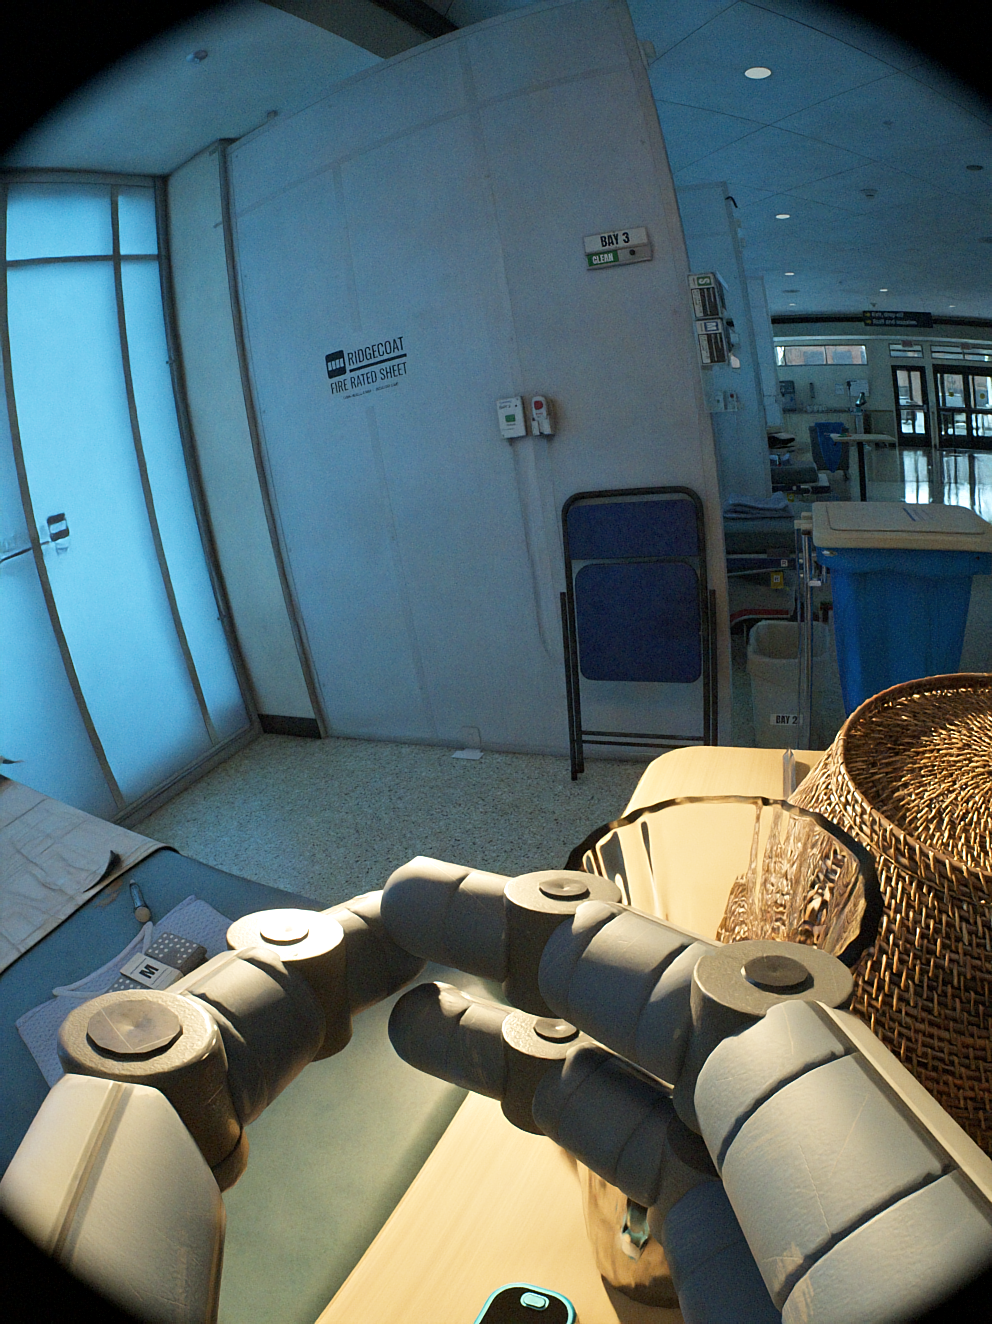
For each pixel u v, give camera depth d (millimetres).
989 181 3365
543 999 78
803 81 2450
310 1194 404
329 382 2201
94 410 2044
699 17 1880
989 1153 147
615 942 72
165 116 1509
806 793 288
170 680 2541
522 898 84
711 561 1939
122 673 2309
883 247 6333
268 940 86
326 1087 518
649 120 1407
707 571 1957
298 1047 73
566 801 2153
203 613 2700
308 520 2488
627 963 69
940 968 177
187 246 2138
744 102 2864
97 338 1978
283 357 2232
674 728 2216
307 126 1761
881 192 4299
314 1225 374
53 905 797
